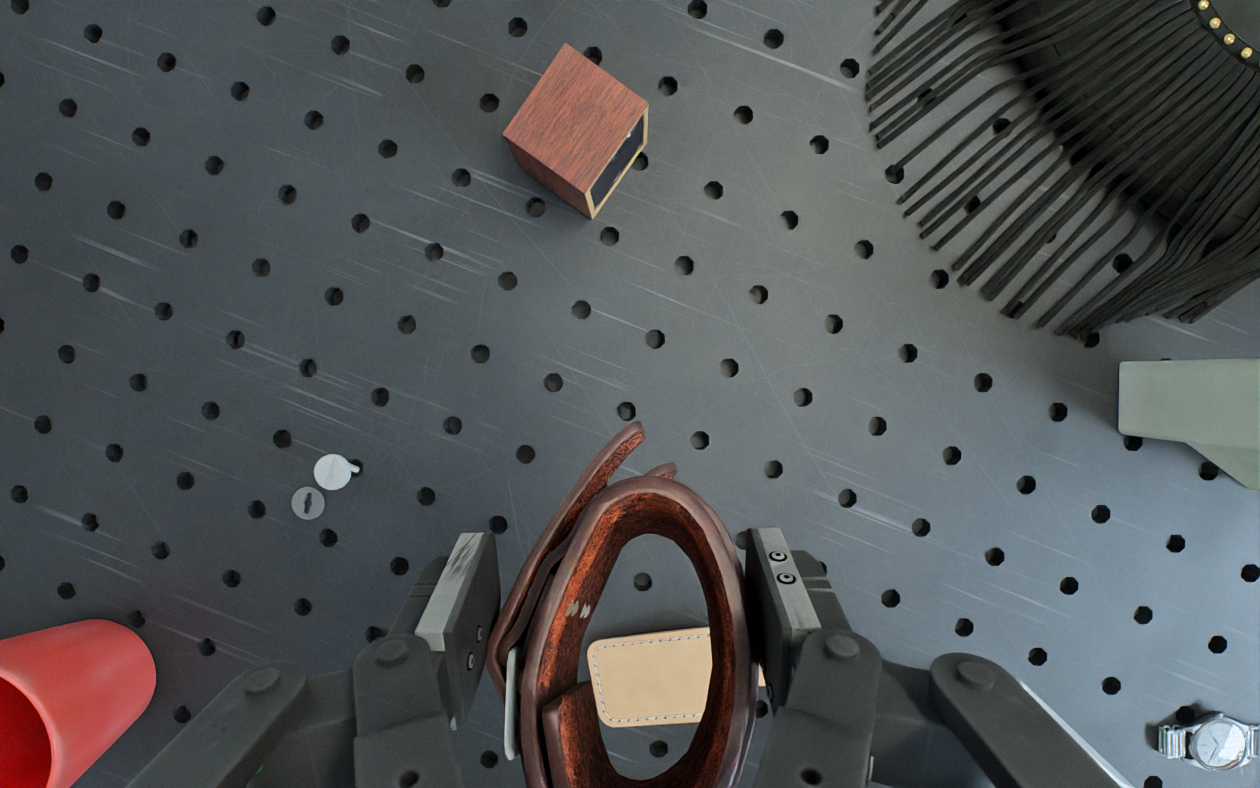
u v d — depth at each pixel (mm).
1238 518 423
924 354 423
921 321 422
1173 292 412
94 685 388
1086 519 425
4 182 434
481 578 138
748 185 421
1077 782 83
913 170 417
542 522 436
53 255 436
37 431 442
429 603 123
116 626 439
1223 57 368
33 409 441
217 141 429
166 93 428
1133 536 425
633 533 190
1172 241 411
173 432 439
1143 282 413
